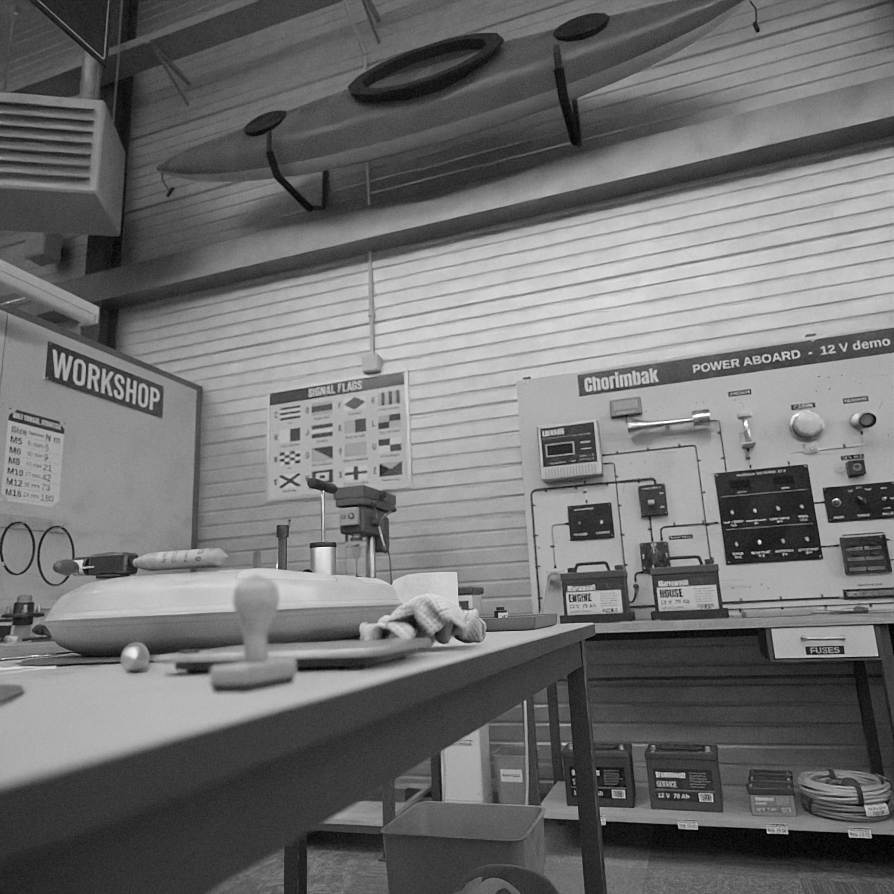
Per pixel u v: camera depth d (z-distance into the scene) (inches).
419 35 175.29
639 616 119.54
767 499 116.20
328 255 167.34
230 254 172.84
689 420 120.50
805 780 98.42
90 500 138.58
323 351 166.03
